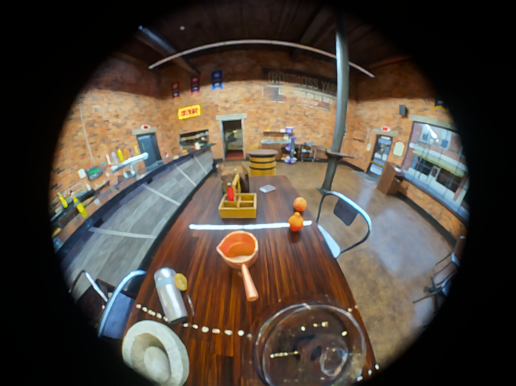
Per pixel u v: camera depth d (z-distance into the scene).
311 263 0.403
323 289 0.307
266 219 0.637
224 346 0.167
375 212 1.943
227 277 0.365
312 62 2.838
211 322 0.225
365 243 1.338
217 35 1.495
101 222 0.529
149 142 3.681
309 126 4.778
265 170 2.375
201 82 3.288
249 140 5.137
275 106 4.249
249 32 1.541
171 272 0.301
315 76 3.272
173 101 3.549
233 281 0.354
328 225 1.754
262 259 0.434
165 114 3.827
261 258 0.438
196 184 2.933
